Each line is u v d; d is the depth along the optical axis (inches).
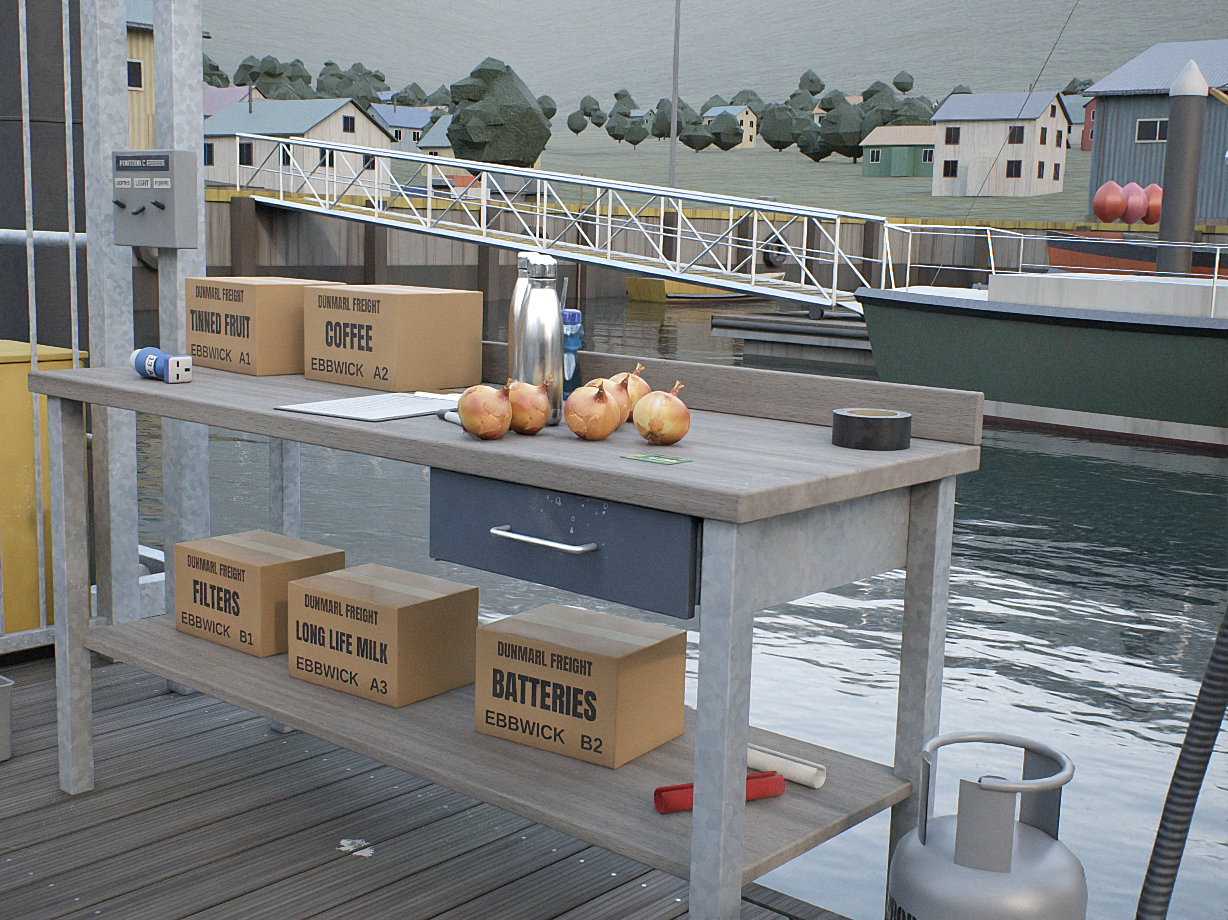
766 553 77.75
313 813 115.29
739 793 75.09
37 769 122.68
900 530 88.33
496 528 80.88
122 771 122.73
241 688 104.57
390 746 93.97
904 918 76.24
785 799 87.12
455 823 114.16
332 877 104.25
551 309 89.85
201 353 119.74
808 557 80.93
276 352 114.87
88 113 144.16
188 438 138.93
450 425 90.24
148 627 119.16
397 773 124.07
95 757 125.73
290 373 116.00
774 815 84.70
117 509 149.73
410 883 103.63
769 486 72.20
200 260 137.49
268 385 108.43
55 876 103.55
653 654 93.37
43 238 156.26
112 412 147.93
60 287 184.07
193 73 134.47
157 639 115.91
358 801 117.90
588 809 84.80
